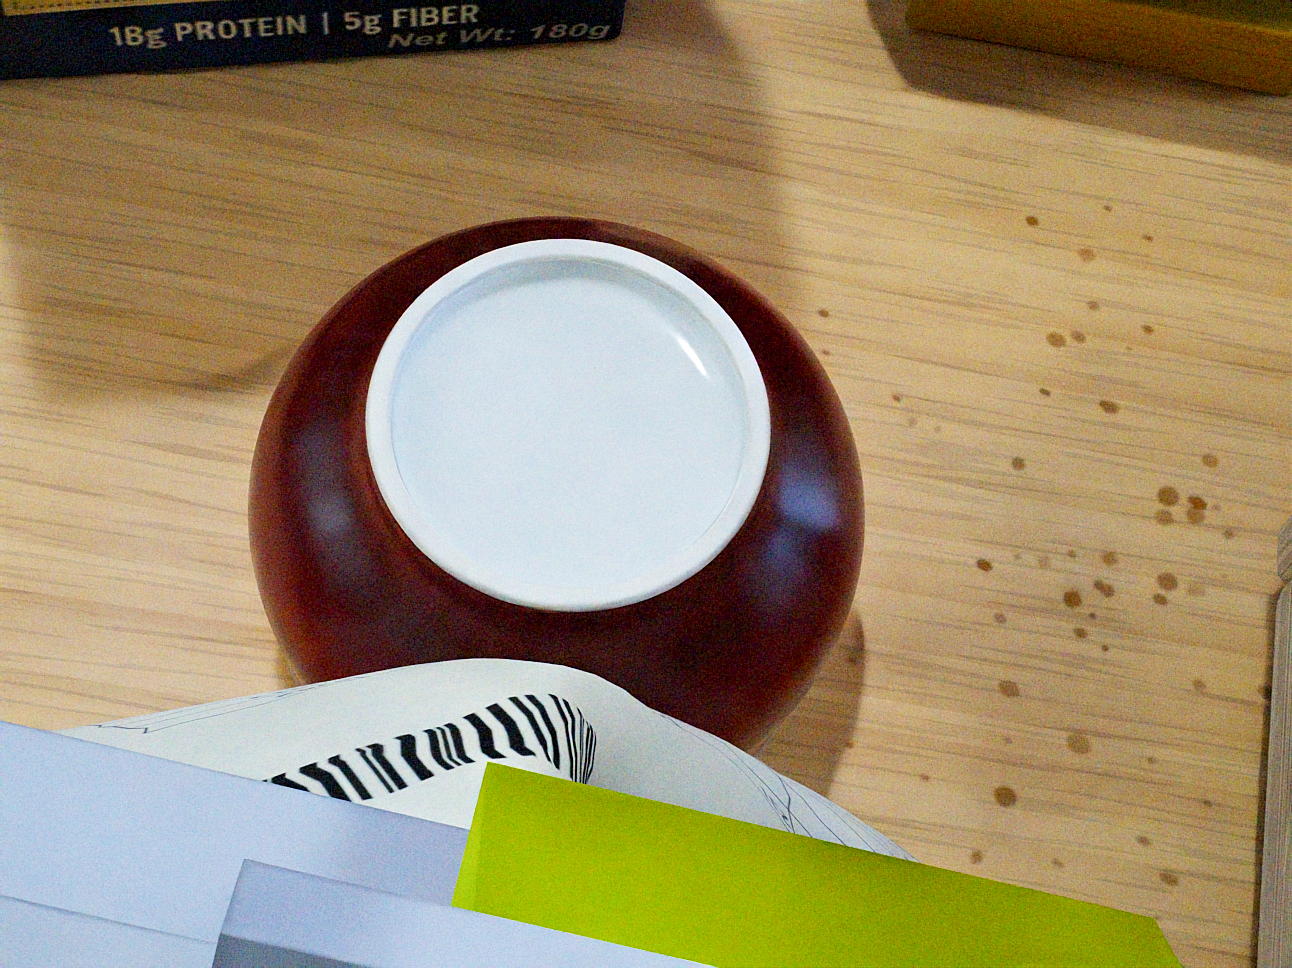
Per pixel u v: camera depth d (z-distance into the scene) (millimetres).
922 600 359
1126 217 389
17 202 374
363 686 204
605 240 329
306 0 371
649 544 304
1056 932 95
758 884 91
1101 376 377
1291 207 392
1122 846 347
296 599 311
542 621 297
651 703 305
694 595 303
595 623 298
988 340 378
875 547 362
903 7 402
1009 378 375
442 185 381
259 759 186
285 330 369
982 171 390
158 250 373
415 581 302
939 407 372
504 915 83
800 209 385
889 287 380
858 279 380
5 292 368
